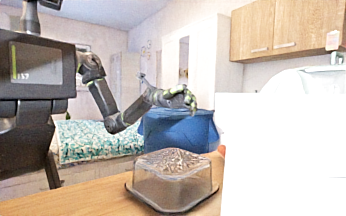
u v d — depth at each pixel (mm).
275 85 209
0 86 624
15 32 645
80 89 4941
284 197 164
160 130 1527
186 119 1493
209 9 2826
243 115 172
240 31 2023
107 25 5104
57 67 749
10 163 868
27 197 325
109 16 4474
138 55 4826
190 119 1502
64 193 340
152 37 4315
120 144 1982
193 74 2353
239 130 177
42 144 907
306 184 157
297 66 1855
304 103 141
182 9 3369
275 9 1714
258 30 1854
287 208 164
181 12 3395
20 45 655
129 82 4743
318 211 156
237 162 200
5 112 675
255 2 1873
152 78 4364
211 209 303
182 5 3366
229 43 2158
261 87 2168
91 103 5117
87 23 4911
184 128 1498
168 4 3737
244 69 2345
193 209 302
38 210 291
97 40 5082
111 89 5262
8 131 749
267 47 1762
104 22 4882
